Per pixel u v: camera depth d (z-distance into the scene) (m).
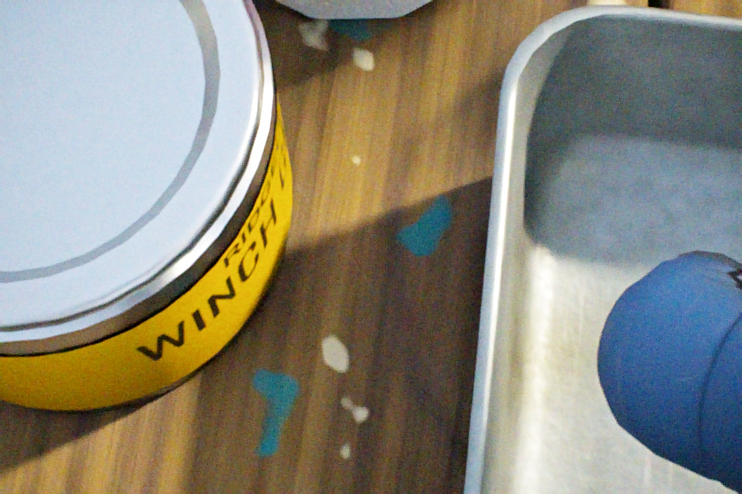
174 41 0.222
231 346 0.257
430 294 0.260
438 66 0.277
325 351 0.256
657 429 0.111
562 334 0.253
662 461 0.244
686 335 0.108
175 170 0.214
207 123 0.214
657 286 0.113
